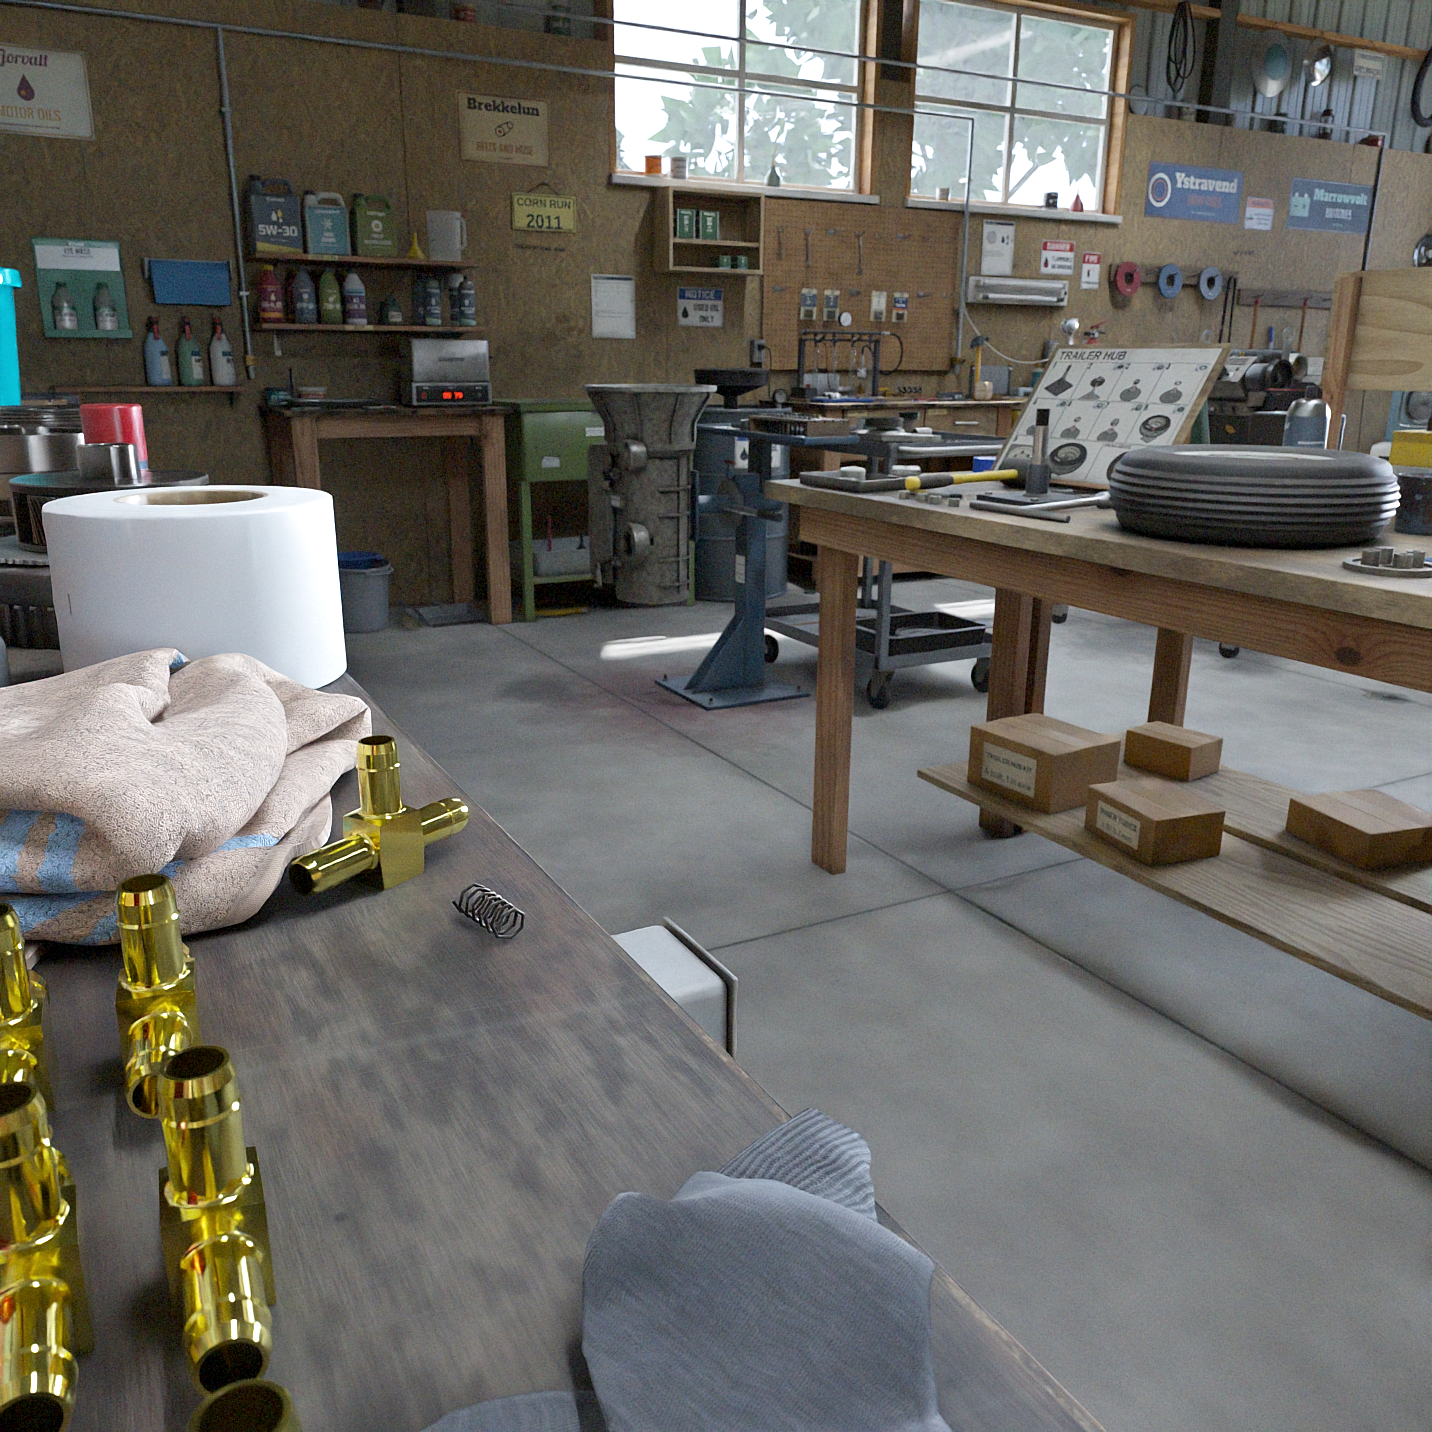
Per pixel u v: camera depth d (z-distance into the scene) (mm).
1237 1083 1948
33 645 797
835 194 6070
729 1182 263
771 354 6133
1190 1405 1346
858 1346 222
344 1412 223
